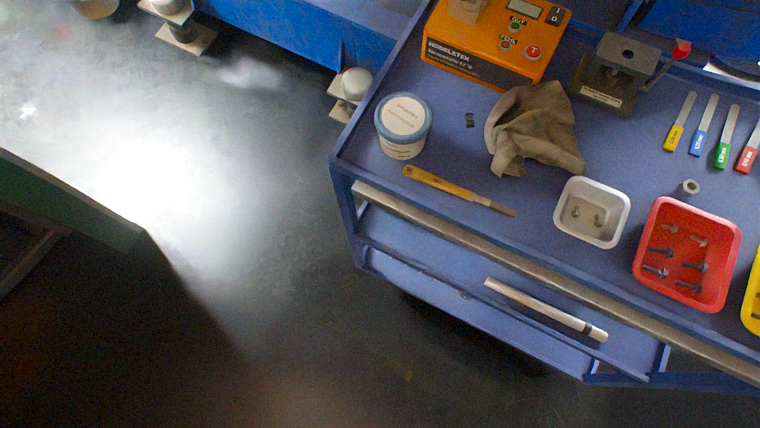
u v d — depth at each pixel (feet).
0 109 5.848
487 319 4.438
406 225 3.622
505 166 2.254
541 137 2.461
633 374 3.181
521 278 3.479
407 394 4.723
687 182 2.342
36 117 5.822
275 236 5.304
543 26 2.428
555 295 3.436
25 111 5.848
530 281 3.471
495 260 2.337
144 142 5.718
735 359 2.139
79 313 5.000
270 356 4.847
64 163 5.612
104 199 5.454
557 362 4.308
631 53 2.355
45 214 4.036
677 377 2.887
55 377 4.786
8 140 5.707
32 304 5.036
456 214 2.247
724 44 3.944
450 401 4.703
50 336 4.922
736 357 2.142
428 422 4.636
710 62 6.152
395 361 4.832
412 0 6.521
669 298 2.183
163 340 4.903
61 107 5.877
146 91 5.973
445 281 3.397
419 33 2.718
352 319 4.979
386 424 4.628
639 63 2.319
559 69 2.632
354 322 4.968
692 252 2.254
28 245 4.948
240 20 5.749
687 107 2.533
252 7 5.379
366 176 2.317
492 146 2.372
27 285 5.106
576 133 2.489
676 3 3.809
